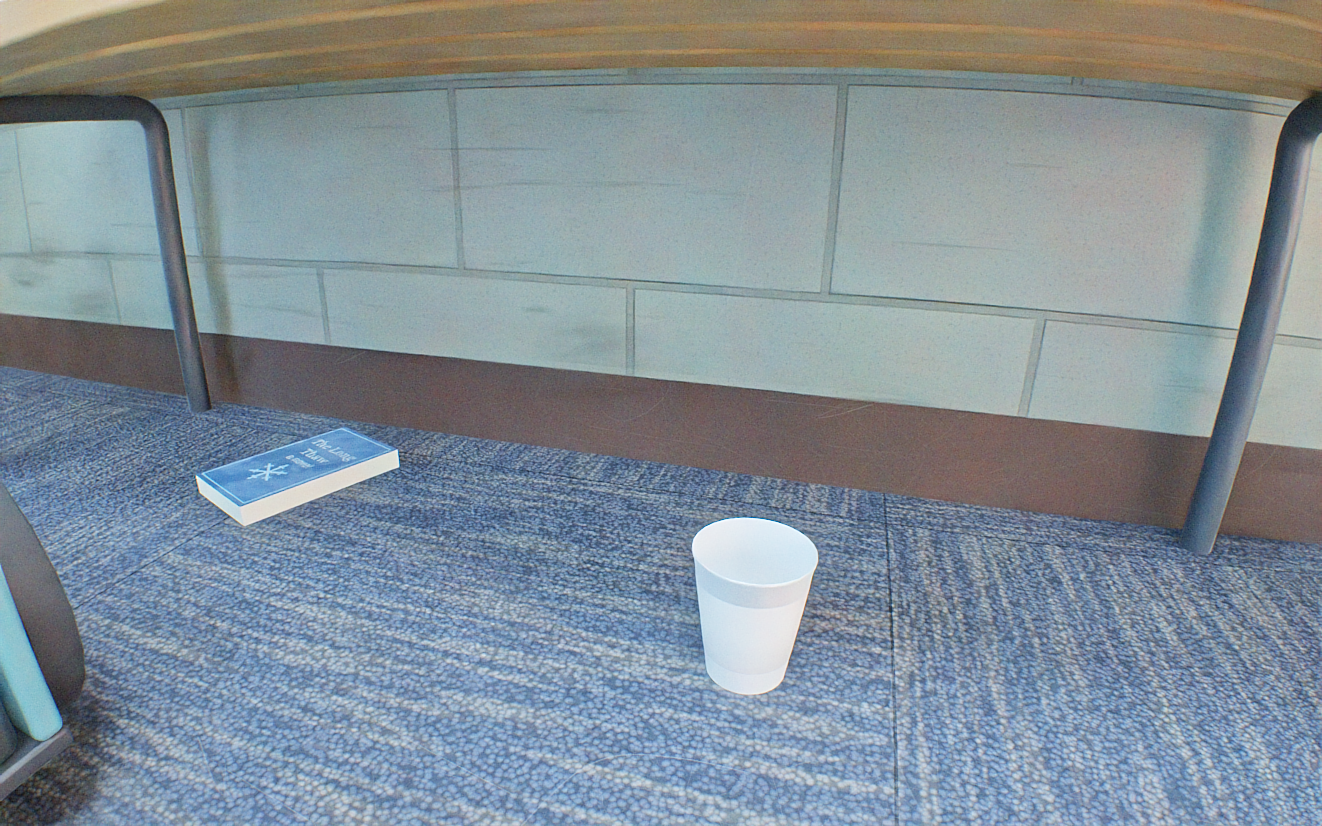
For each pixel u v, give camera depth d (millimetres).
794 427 727
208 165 832
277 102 777
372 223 793
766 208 669
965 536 639
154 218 885
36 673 290
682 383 746
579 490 714
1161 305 597
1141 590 551
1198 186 558
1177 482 637
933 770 383
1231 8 284
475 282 780
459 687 442
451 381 827
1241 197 550
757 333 710
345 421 884
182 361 876
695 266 706
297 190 807
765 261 685
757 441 744
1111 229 591
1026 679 454
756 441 744
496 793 365
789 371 714
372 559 582
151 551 574
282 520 638
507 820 349
